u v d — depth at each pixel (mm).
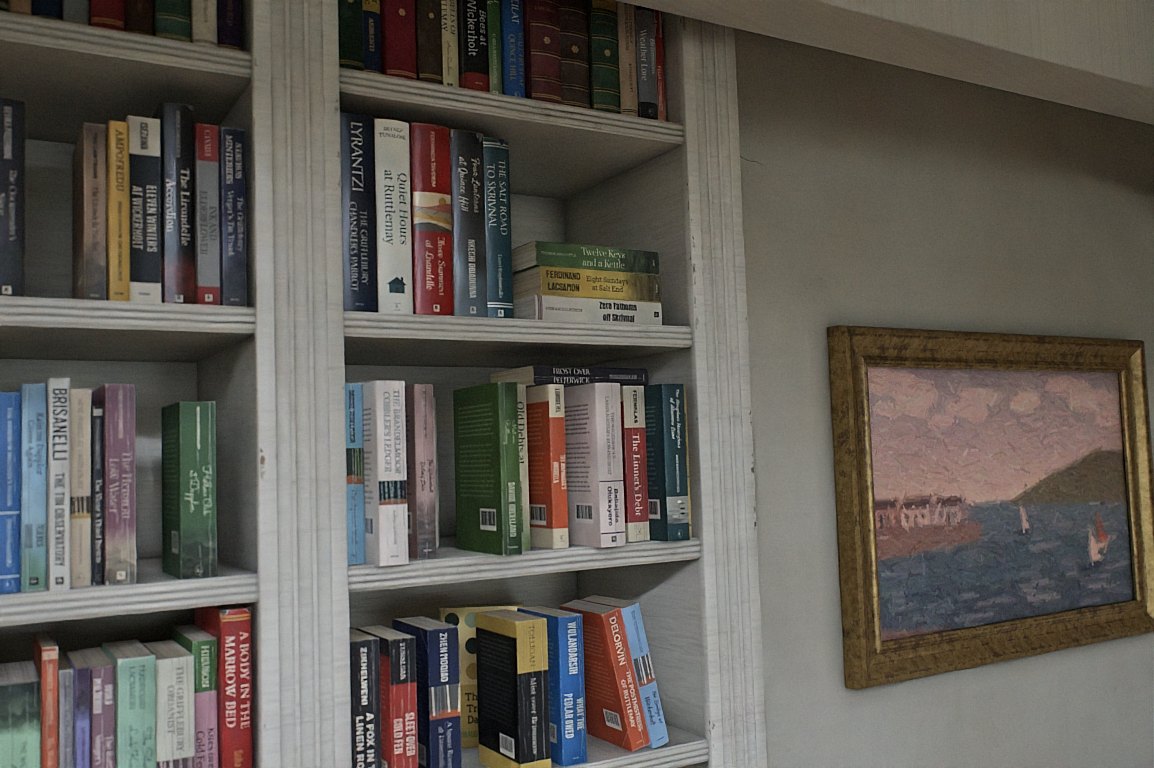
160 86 1114
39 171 1276
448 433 1525
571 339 1268
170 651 1073
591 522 1267
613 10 1354
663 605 1417
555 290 1273
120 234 1025
